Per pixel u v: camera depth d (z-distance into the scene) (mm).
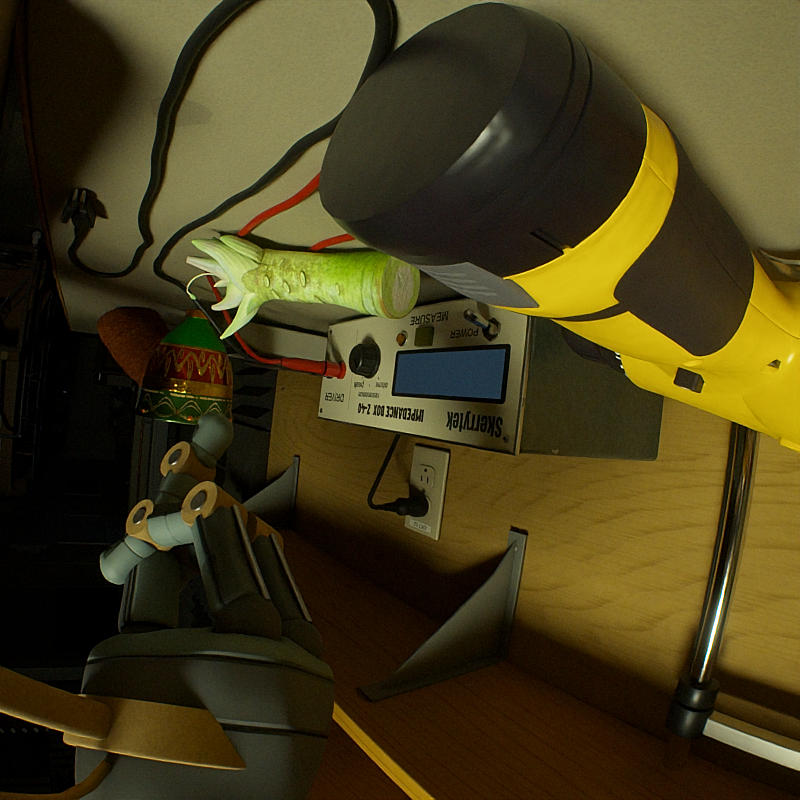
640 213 72
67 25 78
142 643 107
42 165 151
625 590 412
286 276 234
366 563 750
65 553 4236
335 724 770
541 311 99
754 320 113
